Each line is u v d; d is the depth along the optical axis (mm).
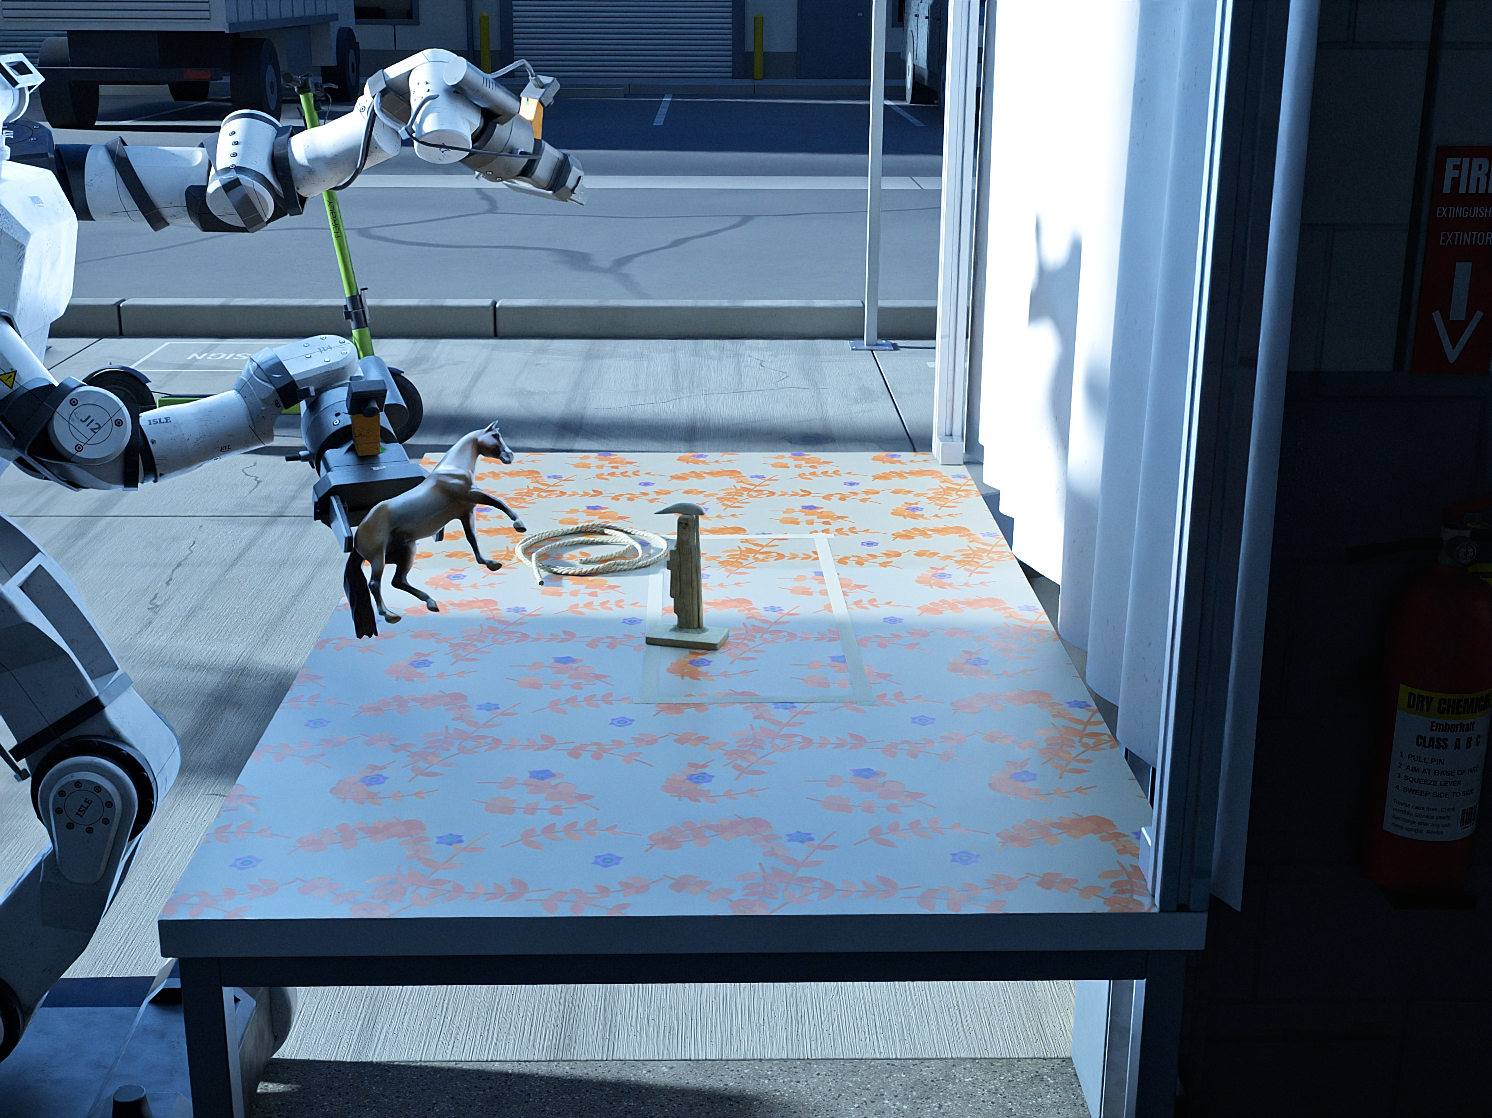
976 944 1458
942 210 2738
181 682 4062
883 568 2298
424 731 1793
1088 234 1939
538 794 1656
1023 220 2397
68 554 4955
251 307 7941
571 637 2051
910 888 1489
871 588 2222
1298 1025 2444
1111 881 1502
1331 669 2293
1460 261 2139
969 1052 2677
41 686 2117
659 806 1633
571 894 1476
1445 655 2143
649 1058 2658
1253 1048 2454
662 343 7868
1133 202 1749
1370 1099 2481
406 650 2009
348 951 1446
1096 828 1596
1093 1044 2510
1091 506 1971
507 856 1539
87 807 2113
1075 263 2116
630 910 1451
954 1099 2564
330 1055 2661
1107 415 1838
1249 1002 2433
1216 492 1360
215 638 4333
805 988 2844
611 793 1659
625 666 1965
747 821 1605
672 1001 2806
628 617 2116
